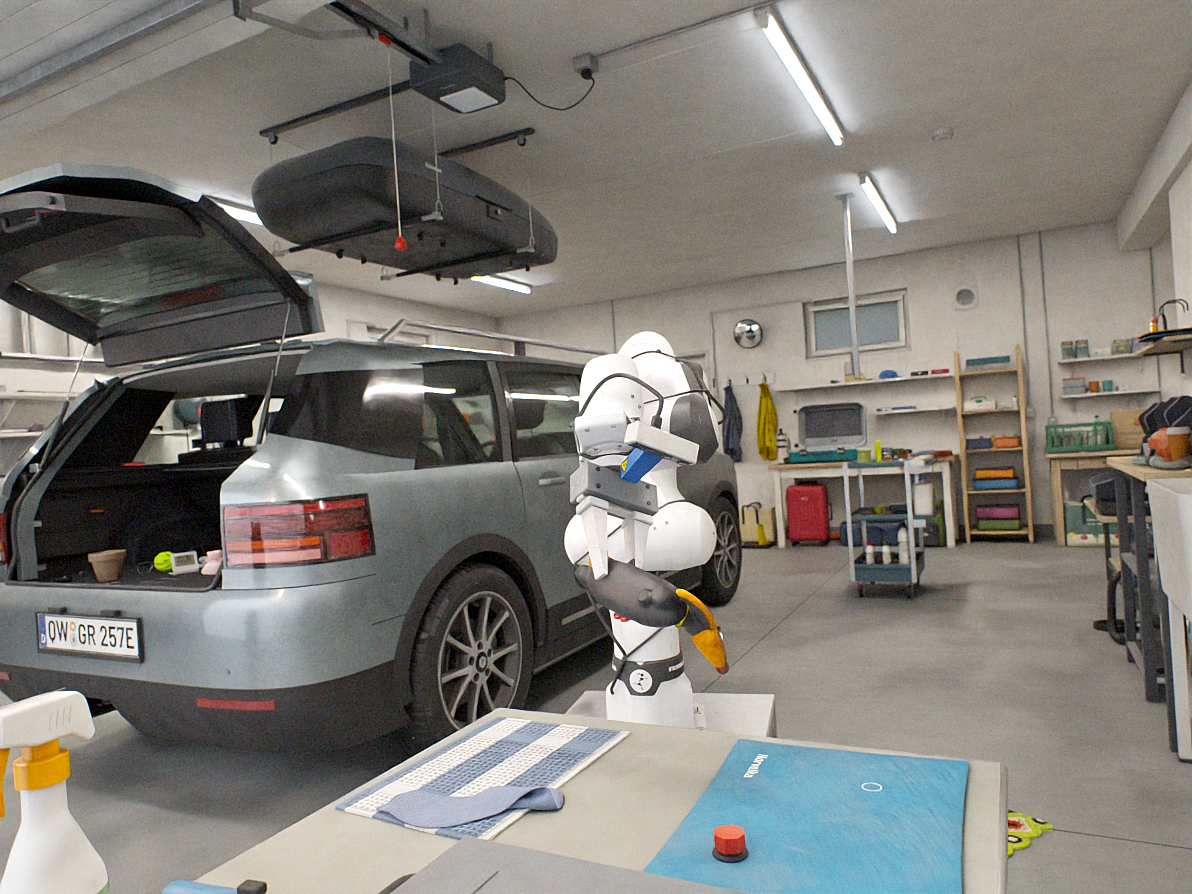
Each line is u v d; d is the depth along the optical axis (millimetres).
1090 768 2422
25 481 2896
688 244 6637
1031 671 3380
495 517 2907
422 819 823
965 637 3980
